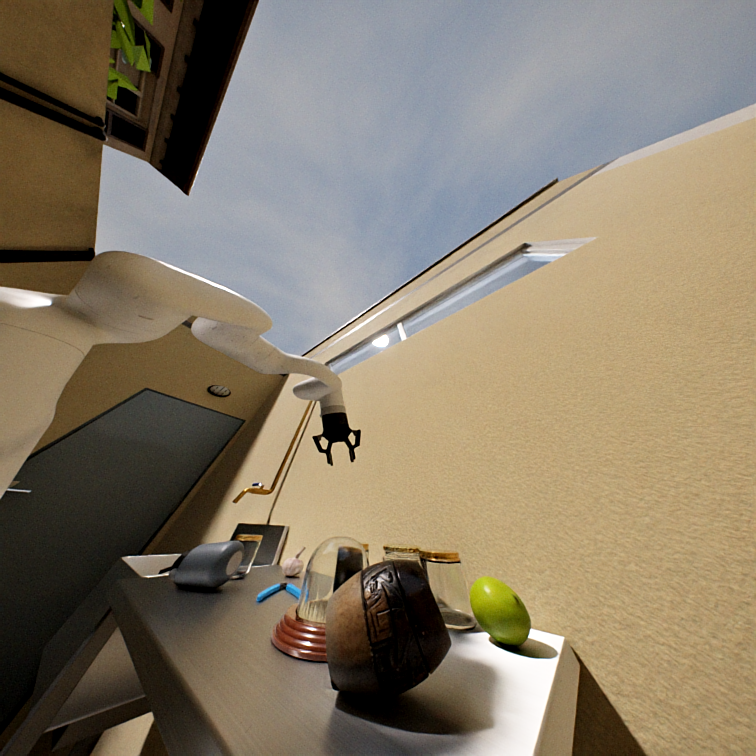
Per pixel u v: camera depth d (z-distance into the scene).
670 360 0.381
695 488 0.269
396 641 0.153
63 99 0.666
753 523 0.230
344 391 1.243
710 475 0.269
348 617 0.169
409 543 0.430
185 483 1.605
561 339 0.559
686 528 0.253
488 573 0.329
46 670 0.382
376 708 0.141
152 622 0.244
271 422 1.748
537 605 0.279
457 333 0.917
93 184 0.902
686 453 0.294
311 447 0.994
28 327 0.149
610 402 0.391
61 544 1.095
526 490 0.374
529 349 0.602
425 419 0.659
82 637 0.388
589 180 1.246
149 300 0.192
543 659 0.204
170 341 2.159
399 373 0.982
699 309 0.410
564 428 0.407
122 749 0.494
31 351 0.147
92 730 0.326
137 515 1.340
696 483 0.271
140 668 0.194
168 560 0.682
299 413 1.466
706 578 0.225
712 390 0.322
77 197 0.899
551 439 0.407
